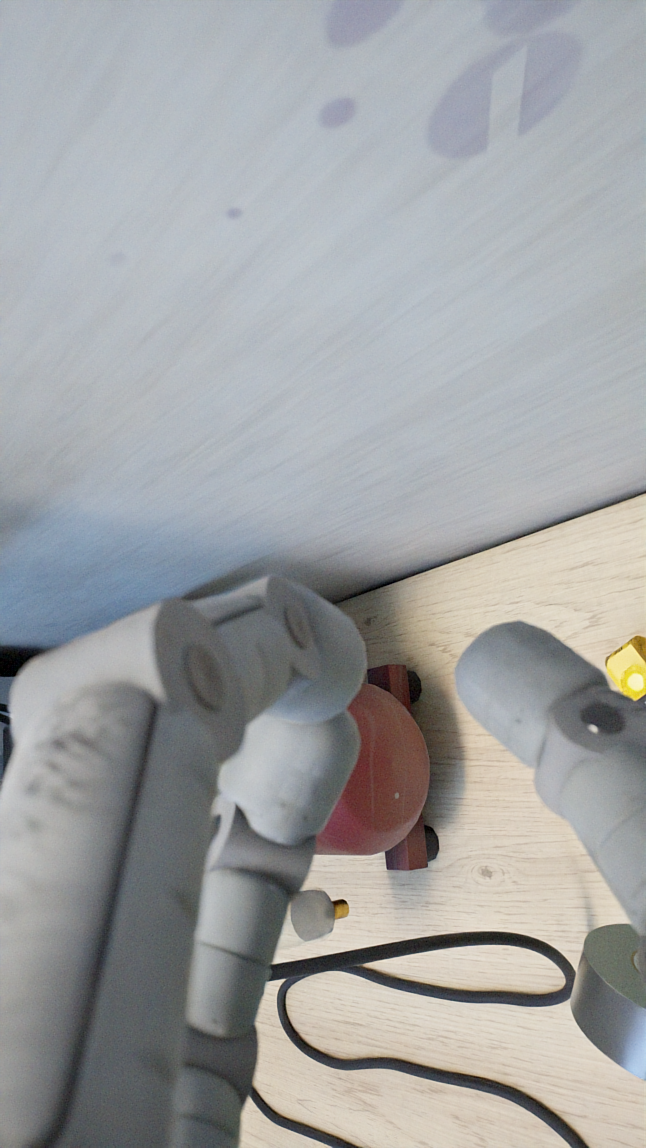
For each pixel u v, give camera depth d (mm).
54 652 107
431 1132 564
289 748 171
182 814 86
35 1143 58
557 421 379
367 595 664
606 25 175
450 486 452
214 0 162
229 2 163
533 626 180
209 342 288
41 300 256
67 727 90
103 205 217
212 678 106
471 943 418
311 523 495
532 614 534
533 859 518
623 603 483
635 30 177
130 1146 62
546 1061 497
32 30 165
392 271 257
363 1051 625
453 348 306
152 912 76
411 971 592
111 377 306
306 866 173
